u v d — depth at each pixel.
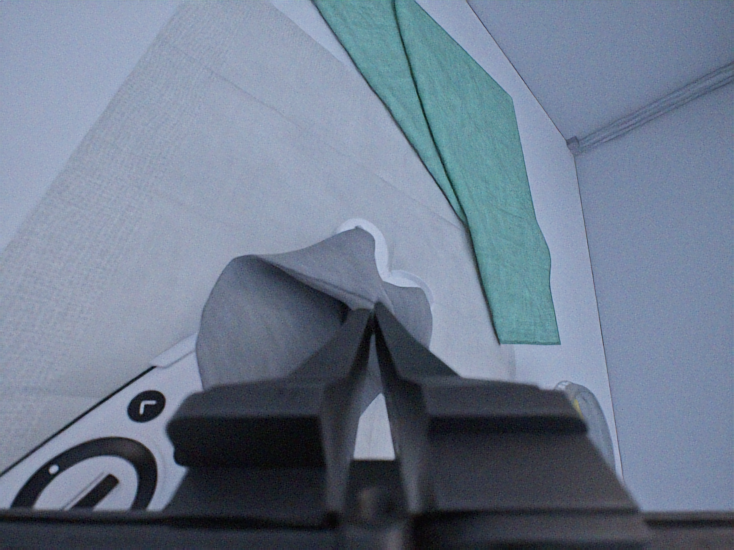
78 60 0.117
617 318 0.432
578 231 0.492
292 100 0.179
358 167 0.201
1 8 0.106
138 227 0.116
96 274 0.105
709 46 0.411
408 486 0.071
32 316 0.093
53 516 0.054
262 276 0.133
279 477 0.052
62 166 0.106
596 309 0.453
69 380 0.095
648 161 0.481
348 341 0.087
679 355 0.364
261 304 0.121
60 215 0.102
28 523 0.054
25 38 0.108
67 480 0.077
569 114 0.541
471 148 0.305
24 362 0.090
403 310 0.146
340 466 0.070
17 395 0.087
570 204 0.501
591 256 0.497
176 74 0.139
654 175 0.465
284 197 0.160
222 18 0.162
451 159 0.257
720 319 0.347
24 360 0.090
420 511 0.054
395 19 0.277
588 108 0.524
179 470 0.093
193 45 0.148
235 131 0.151
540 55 0.464
